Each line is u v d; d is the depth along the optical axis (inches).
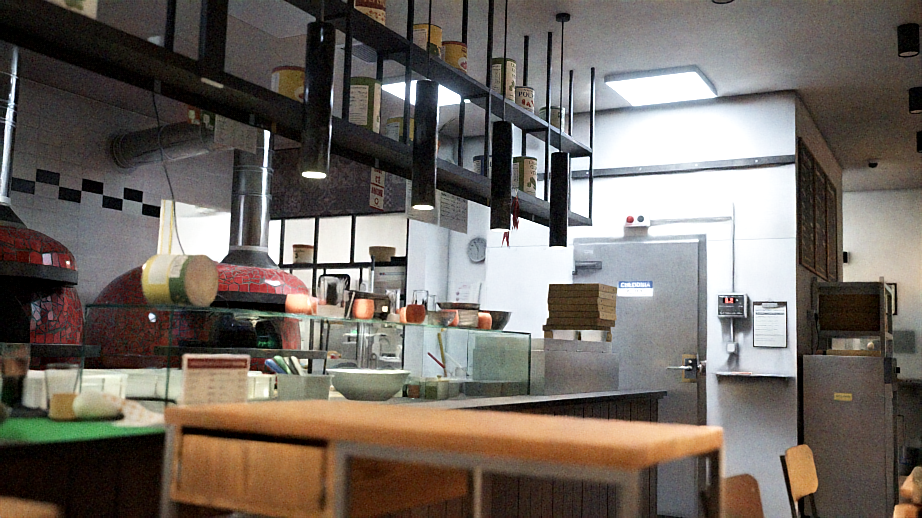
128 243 290.84
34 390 98.66
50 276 171.13
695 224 255.89
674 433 64.03
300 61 235.89
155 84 113.08
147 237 297.72
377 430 63.12
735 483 93.57
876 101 255.39
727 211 251.91
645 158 265.14
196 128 262.49
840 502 232.98
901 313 375.31
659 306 256.51
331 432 65.20
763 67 228.85
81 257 275.12
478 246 305.39
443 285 308.11
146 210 297.60
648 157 264.73
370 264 308.90
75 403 84.19
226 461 70.07
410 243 301.86
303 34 210.25
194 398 94.43
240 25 210.69
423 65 164.08
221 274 237.54
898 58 219.03
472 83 174.14
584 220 224.38
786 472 121.03
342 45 221.09
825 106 261.95
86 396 84.24
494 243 286.46
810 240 263.44
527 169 198.36
